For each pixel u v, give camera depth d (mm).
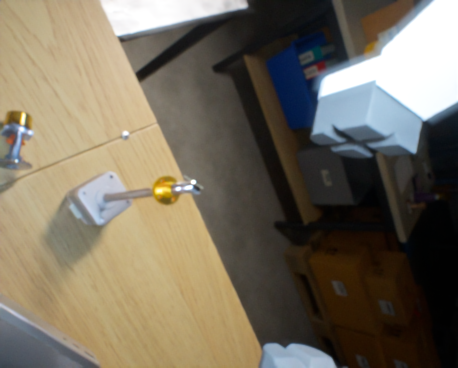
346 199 1625
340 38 1200
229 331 454
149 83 1412
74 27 337
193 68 1593
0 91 288
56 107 319
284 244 1994
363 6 1248
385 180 1306
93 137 342
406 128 65
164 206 396
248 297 1736
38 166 304
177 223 407
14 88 295
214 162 1640
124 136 364
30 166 279
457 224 4583
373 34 1212
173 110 1489
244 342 473
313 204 1798
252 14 1951
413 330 1876
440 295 4240
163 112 1450
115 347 341
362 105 61
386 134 62
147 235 377
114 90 363
